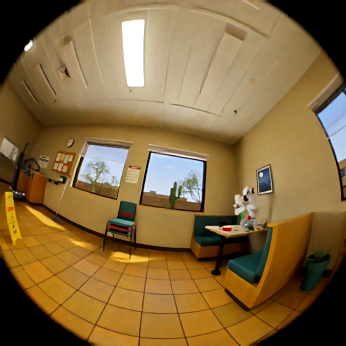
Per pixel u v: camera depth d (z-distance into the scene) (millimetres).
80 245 1150
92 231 1872
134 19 405
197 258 1644
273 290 279
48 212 1588
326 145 437
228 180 2743
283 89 981
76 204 1983
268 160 1697
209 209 2442
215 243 1661
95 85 1494
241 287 489
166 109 2241
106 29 440
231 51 772
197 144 2935
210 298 578
